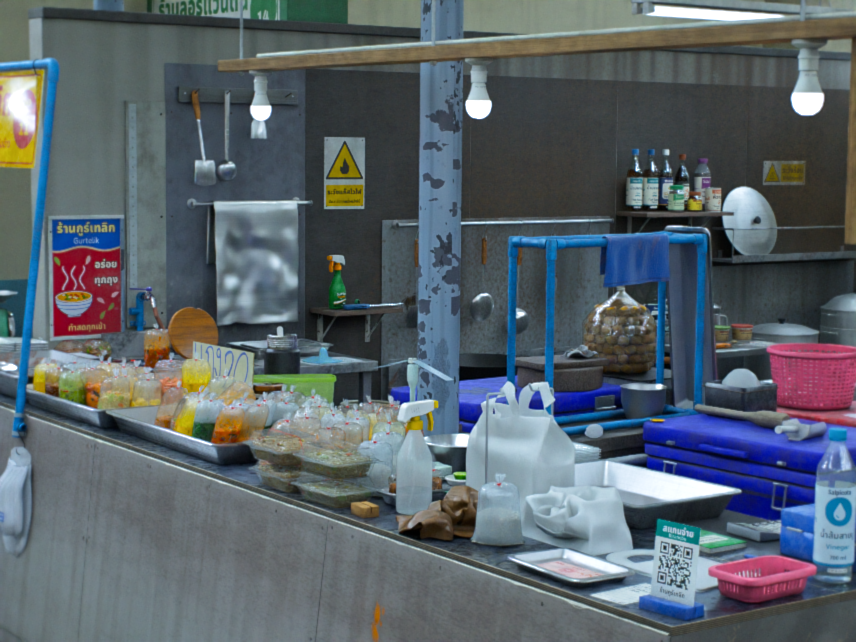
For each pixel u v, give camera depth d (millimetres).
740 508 5168
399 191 7553
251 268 7076
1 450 5436
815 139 9000
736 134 8675
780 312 8962
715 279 8677
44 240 6645
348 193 7403
